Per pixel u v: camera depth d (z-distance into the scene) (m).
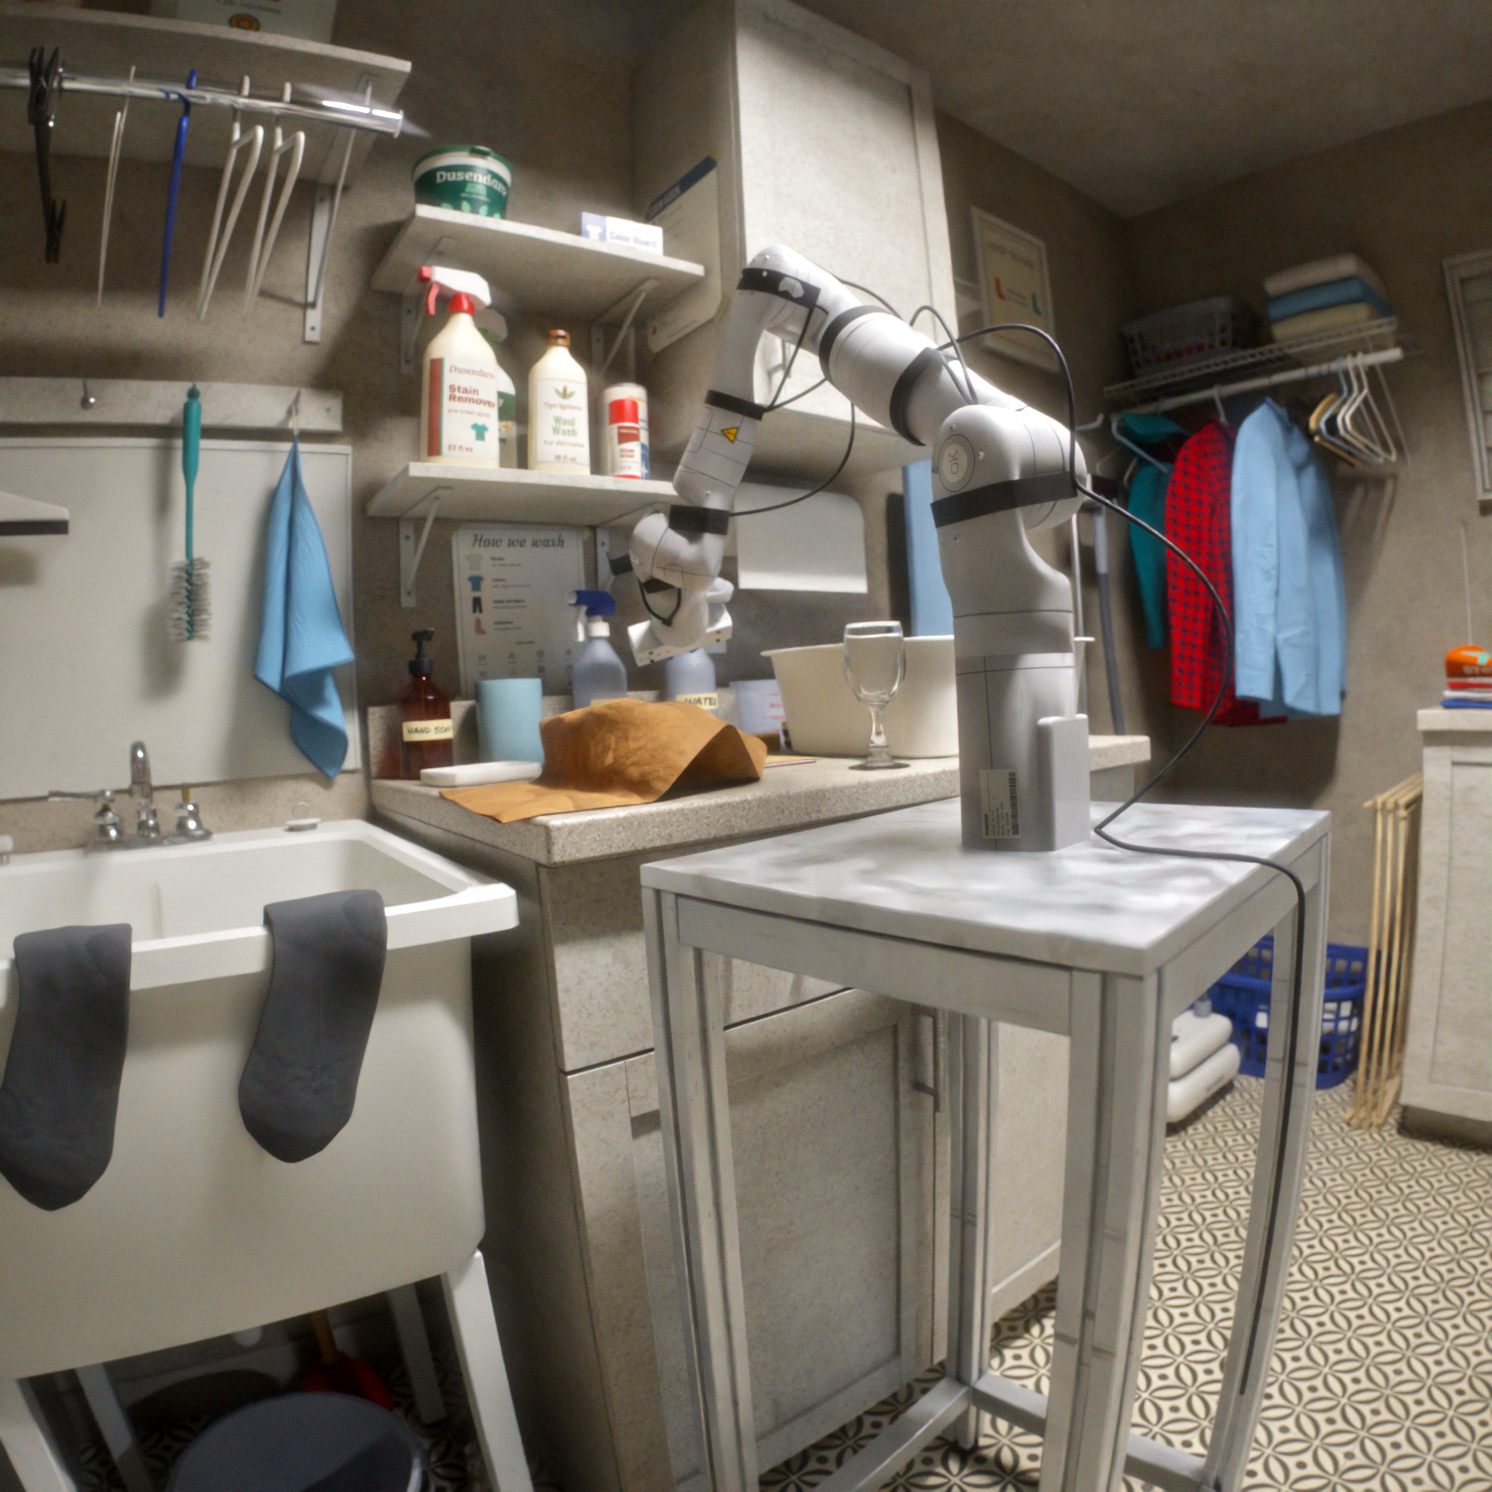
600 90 1.390
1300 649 1.848
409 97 1.182
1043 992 0.433
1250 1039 2.140
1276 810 0.724
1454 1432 0.802
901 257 1.398
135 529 0.991
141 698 1.003
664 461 1.492
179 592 0.974
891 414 0.768
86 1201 0.500
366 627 1.195
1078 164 2.186
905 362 0.746
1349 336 1.764
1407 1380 0.923
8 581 0.892
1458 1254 1.159
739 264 1.208
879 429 1.362
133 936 0.892
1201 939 0.452
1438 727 1.463
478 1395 0.707
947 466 0.654
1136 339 2.248
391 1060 0.649
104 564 0.968
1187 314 2.114
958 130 1.992
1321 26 1.470
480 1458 0.906
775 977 0.869
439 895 0.774
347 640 1.090
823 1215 0.922
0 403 0.861
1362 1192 1.414
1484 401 1.749
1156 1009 0.412
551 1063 0.750
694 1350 0.676
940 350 0.726
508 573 1.324
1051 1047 1.176
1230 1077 1.883
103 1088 0.483
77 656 0.950
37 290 0.887
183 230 1.000
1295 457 1.982
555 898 0.727
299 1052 0.574
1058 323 2.222
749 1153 0.860
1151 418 2.180
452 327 1.068
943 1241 1.037
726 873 0.622
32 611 0.913
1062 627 0.638
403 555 1.220
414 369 1.223
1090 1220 0.417
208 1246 0.556
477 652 1.296
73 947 0.481
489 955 0.853
